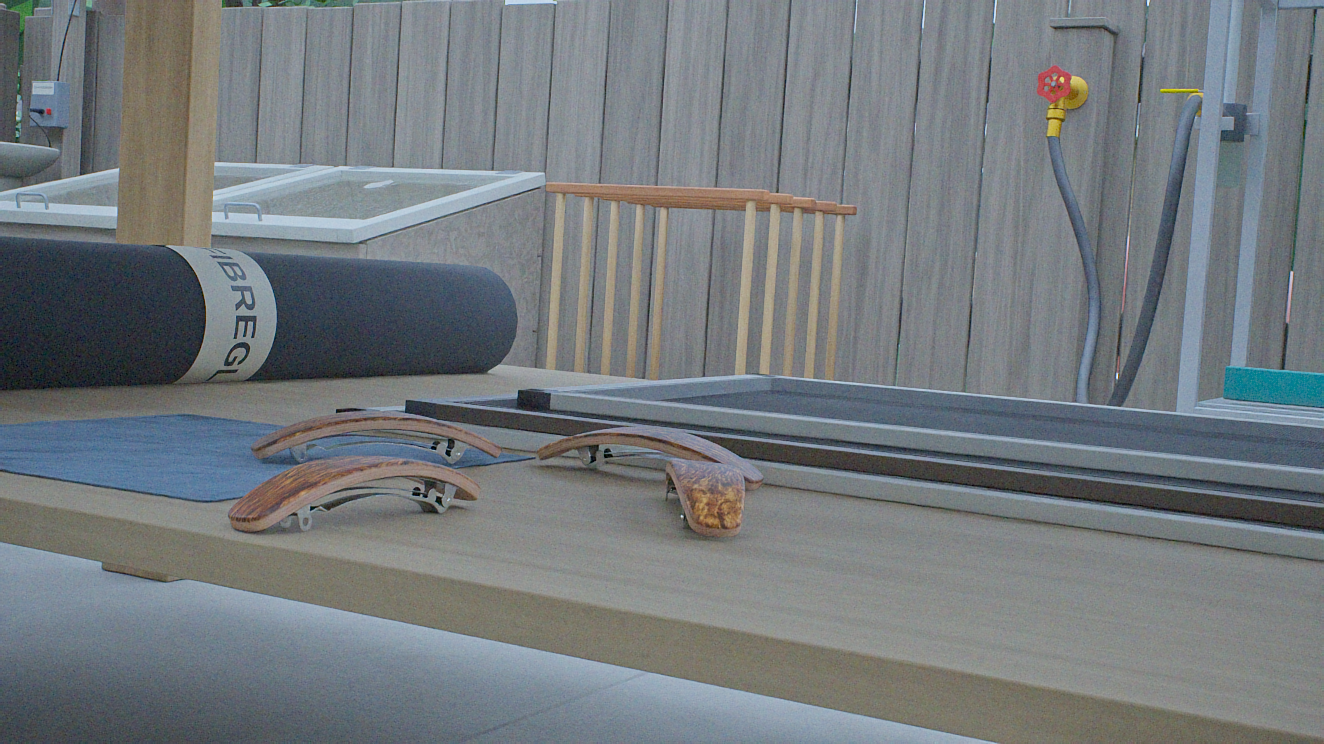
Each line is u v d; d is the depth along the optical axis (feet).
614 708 3.923
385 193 12.688
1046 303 9.936
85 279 2.949
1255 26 9.623
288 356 3.429
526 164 12.173
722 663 1.309
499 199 11.628
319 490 1.631
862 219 10.862
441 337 3.858
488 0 12.312
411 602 1.462
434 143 12.588
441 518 1.766
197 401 2.904
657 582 1.479
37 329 2.844
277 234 10.523
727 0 11.342
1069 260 9.862
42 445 2.137
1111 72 10.038
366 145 12.917
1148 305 8.005
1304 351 9.526
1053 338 9.919
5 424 2.342
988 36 10.414
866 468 2.228
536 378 4.058
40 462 1.966
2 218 11.803
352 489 1.686
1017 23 10.320
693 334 11.507
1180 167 7.926
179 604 4.754
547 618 1.390
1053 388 9.926
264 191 12.083
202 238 5.045
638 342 11.729
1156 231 9.924
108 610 4.622
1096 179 9.919
